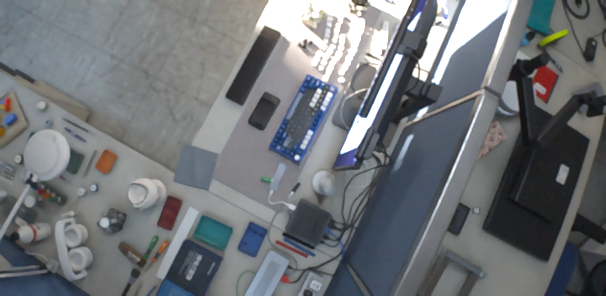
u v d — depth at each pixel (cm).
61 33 203.4
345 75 123.4
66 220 108.8
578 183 118.8
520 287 114.2
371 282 86.7
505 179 115.8
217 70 200.2
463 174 73.6
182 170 119.2
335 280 119.0
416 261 71.3
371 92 72.2
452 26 131.3
